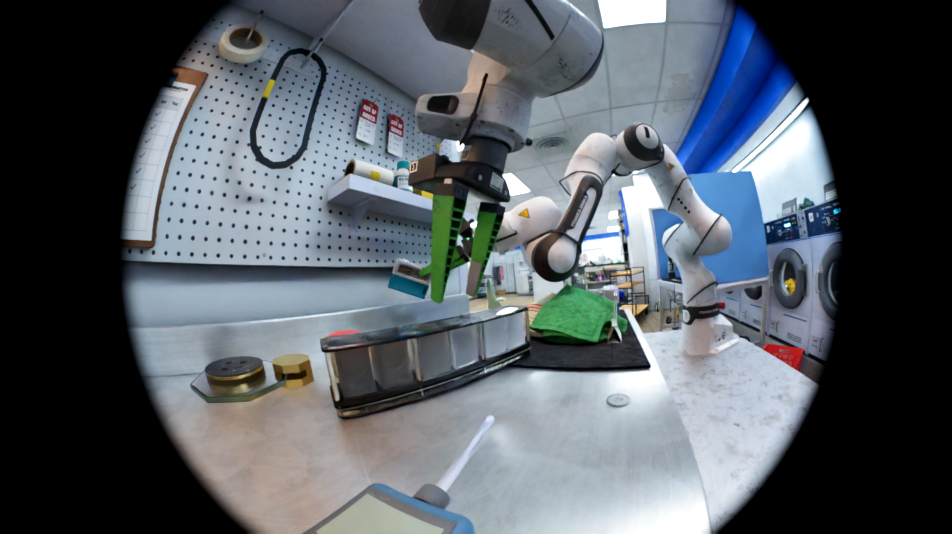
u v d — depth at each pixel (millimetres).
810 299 545
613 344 329
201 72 125
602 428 144
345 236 464
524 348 332
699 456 156
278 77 288
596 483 89
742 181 1113
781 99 616
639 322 3385
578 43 141
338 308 450
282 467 85
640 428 128
